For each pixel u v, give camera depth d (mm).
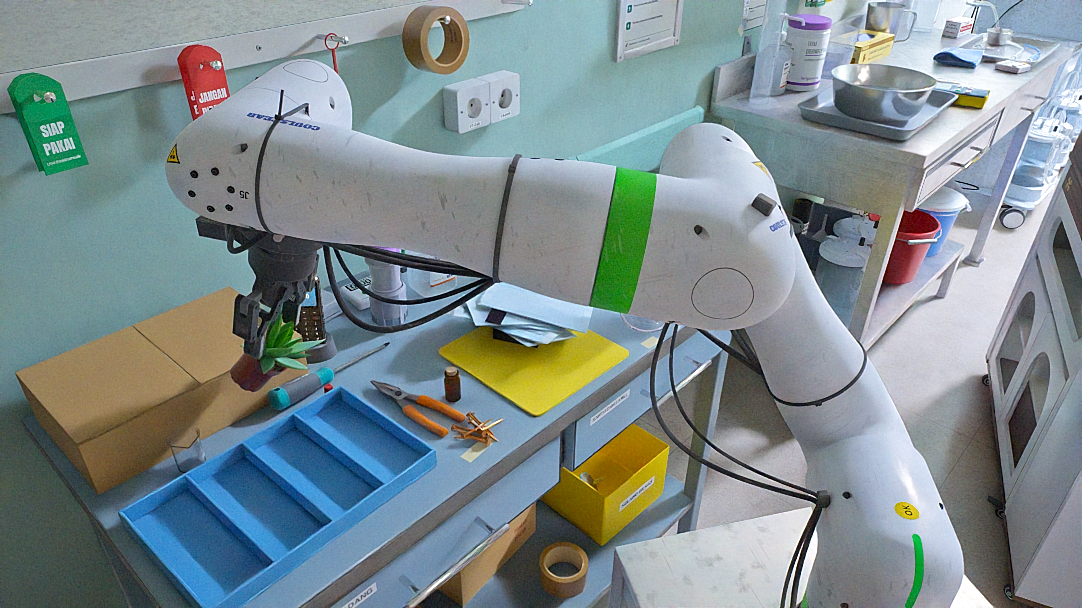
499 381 1105
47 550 1153
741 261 584
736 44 2106
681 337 1244
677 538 1050
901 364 2488
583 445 1162
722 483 2028
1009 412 2067
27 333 1013
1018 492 1805
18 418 1047
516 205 599
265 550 816
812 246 2516
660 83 1900
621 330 1228
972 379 2424
